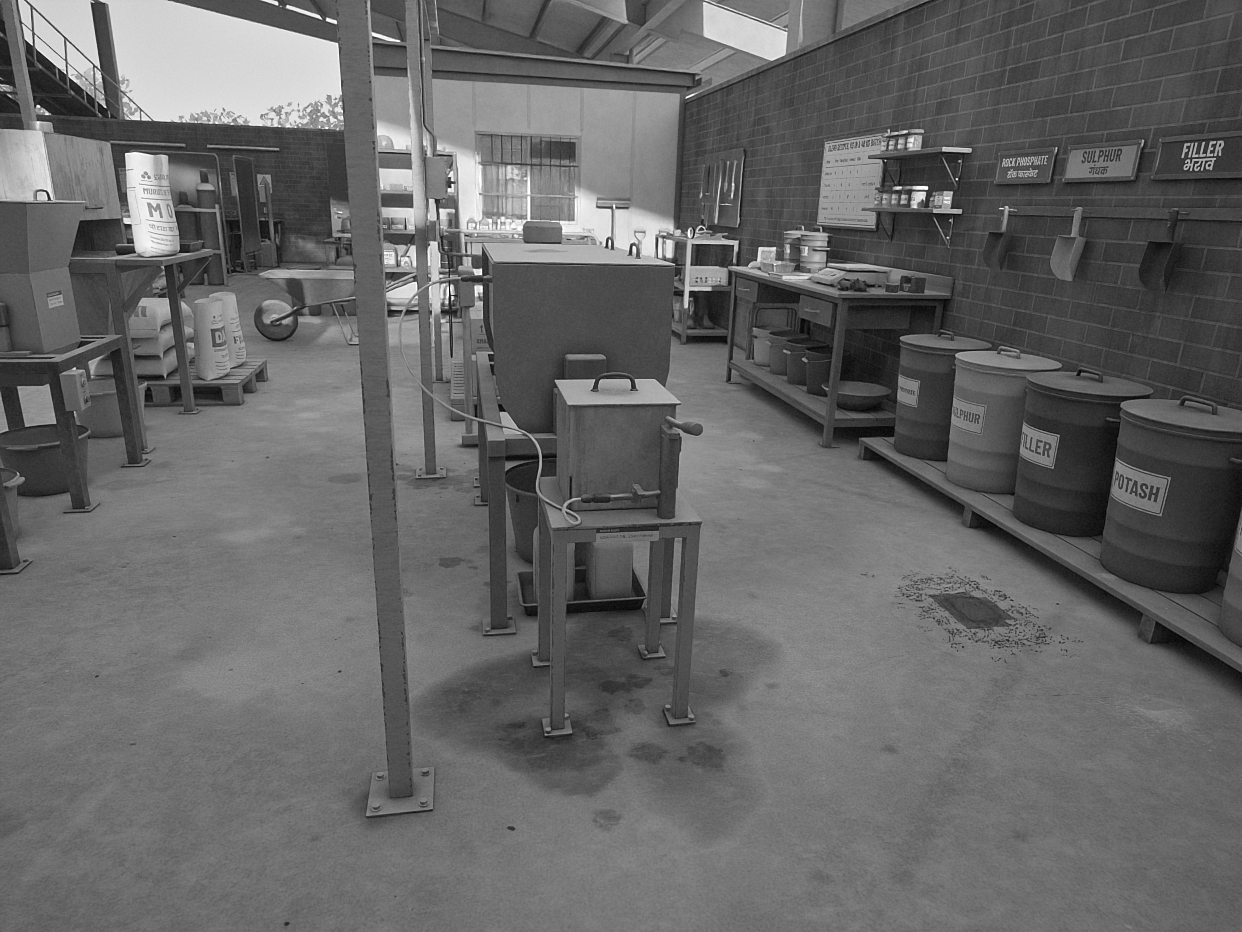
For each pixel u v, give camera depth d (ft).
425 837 5.486
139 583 8.889
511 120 29.372
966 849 5.538
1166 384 9.981
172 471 12.465
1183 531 8.407
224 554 9.670
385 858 5.301
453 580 9.202
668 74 29.685
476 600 8.760
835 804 5.918
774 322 20.341
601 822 5.671
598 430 6.178
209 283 37.189
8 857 5.210
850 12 42.593
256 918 4.831
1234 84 9.003
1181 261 9.726
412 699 6.992
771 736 6.659
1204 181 9.397
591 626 8.300
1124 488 8.784
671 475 6.154
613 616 8.516
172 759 6.157
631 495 6.123
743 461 13.896
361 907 4.930
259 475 12.416
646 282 7.579
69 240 11.190
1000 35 12.816
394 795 5.797
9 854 5.234
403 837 5.480
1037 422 10.050
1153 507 8.507
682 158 30.901
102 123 46.987
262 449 13.681
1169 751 6.637
